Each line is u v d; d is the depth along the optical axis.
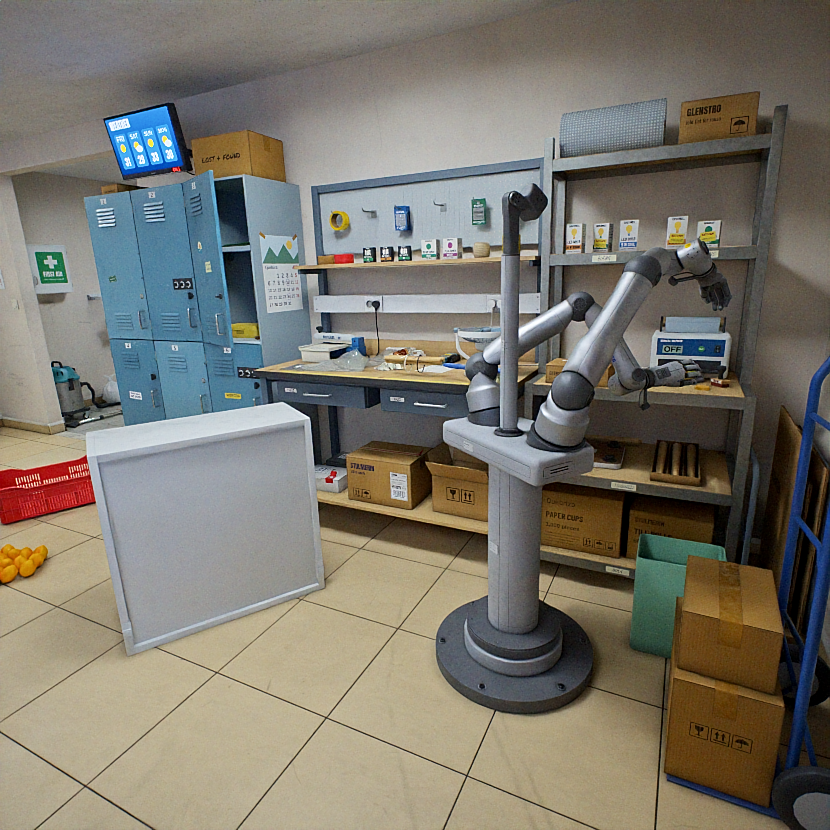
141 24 2.273
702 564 1.510
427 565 2.443
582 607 2.105
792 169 2.019
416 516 2.487
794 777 1.205
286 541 2.172
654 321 2.359
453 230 2.627
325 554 2.569
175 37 2.406
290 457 2.106
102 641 1.998
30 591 2.340
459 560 2.477
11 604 2.249
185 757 1.501
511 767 1.439
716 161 2.098
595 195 2.341
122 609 1.871
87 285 5.702
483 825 1.291
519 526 1.651
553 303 2.534
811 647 1.171
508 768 1.437
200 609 2.039
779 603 1.505
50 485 3.099
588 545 2.242
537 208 1.459
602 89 2.231
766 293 2.150
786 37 1.935
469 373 1.777
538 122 2.371
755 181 2.078
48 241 5.319
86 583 2.388
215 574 2.042
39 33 2.325
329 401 2.536
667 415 2.430
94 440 1.896
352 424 3.243
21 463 4.025
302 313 3.102
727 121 1.868
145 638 1.951
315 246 2.980
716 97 1.865
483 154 2.510
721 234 2.169
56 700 1.722
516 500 1.629
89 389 5.439
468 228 2.591
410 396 2.330
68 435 4.727
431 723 1.588
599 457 2.252
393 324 2.948
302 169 2.964
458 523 2.404
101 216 3.113
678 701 1.336
